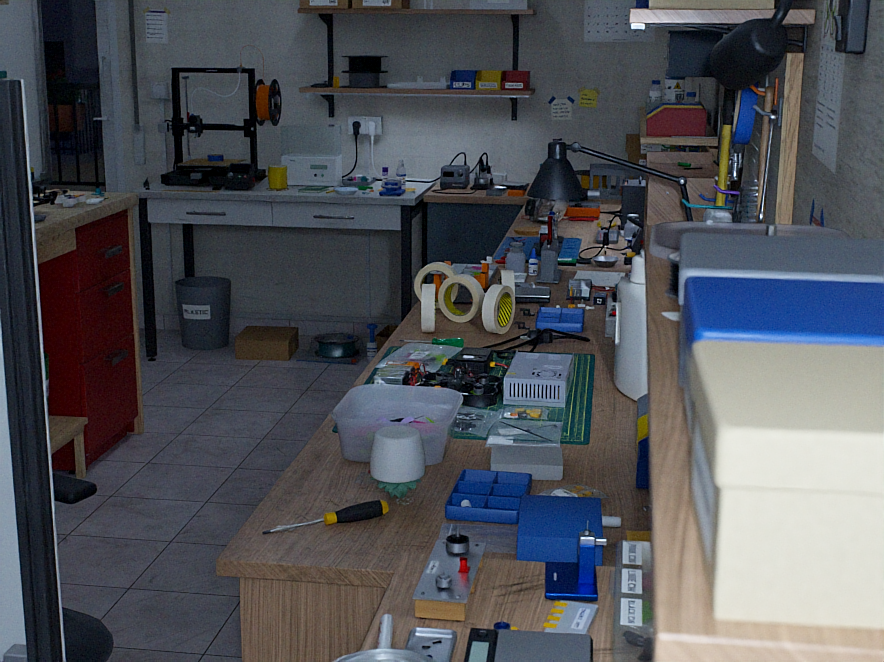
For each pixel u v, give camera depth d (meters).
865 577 0.482
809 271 0.769
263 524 1.821
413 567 1.539
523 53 5.500
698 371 0.563
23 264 1.343
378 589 1.684
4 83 1.295
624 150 5.532
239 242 5.898
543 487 1.971
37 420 1.390
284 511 1.869
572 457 2.106
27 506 1.414
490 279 3.485
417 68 5.584
